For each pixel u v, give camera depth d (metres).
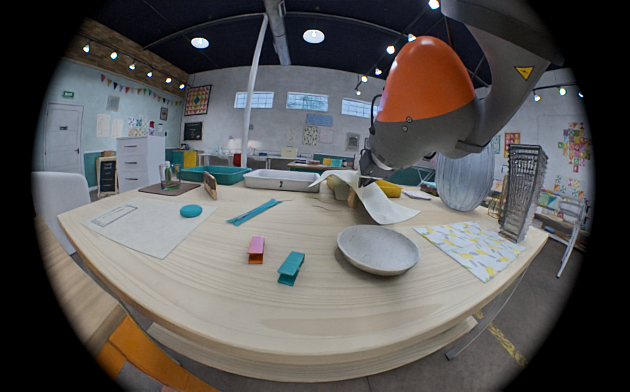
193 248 0.173
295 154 4.857
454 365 0.245
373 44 3.092
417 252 0.173
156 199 0.301
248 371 0.242
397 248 0.214
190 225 0.228
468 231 0.267
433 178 5.828
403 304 0.117
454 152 0.155
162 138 1.284
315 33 2.253
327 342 0.084
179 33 2.040
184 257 0.150
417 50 0.108
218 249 0.186
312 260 0.196
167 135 4.229
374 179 0.354
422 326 0.086
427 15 1.535
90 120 1.117
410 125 0.163
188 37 2.378
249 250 0.175
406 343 0.080
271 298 0.126
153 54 2.382
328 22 2.522
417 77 0.122
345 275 0.169
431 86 0.117
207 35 2.558
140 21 1.004
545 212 1.051
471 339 0.259
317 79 4.929
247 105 2.573
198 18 1.838
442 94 0.114
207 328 0.076
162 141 1.299
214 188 0.374
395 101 0.162
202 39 2.083
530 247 0.128
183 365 0.249
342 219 0.345
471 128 0.122
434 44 0.095
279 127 5.193
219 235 0.221
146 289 0.081
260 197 0.450
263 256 0.192
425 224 0.326
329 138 5.314
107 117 1.623
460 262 0.165
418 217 0.373
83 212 0.110
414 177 5.764
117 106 1.849
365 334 0.090
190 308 0.087
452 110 0.117
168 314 0.071
